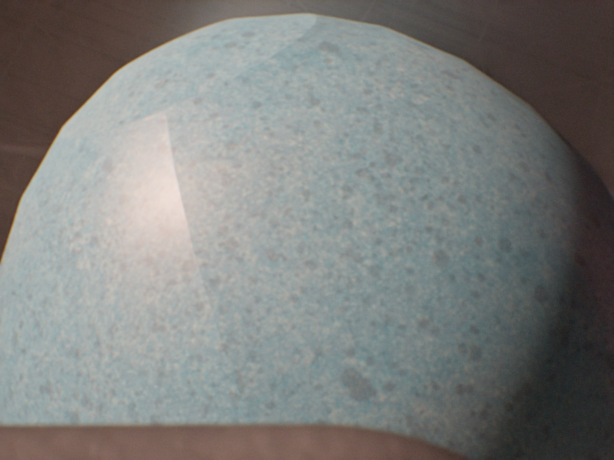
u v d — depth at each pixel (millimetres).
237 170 119
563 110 168
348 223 117
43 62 171
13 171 173
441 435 115
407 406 115
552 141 133
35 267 127
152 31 169
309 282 116
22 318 127
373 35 132
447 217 119
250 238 117
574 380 120
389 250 117
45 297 125
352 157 120
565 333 121
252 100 123
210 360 116
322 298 115
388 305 116
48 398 124
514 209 122
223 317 116
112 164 124
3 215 174
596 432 122
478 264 118
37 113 172
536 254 121
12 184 174
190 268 117
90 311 121
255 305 116
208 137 121
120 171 123
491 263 119
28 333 126
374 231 117
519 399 118
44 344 124
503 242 120
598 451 122
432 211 119
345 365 115
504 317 118
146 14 169
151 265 119
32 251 128
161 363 117
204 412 116
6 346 130
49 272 125
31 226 129
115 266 120
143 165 122
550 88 167
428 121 123
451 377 116
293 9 168
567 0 165
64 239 125
